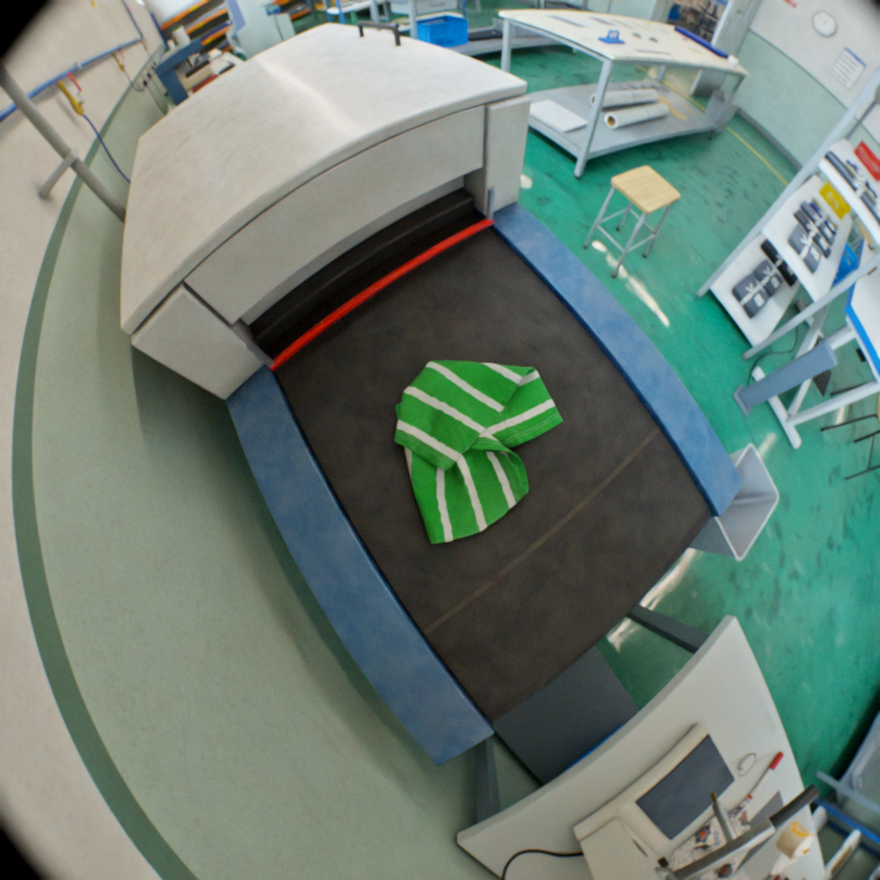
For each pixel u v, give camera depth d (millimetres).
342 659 590
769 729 385
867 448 1300
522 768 943
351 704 505
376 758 440
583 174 1724
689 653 1134
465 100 347
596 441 512
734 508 1072
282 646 454
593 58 2345
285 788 251
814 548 1191
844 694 927
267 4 2004
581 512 489
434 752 400
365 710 527
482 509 489
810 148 1701
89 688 126
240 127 362
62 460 206
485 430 495
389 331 559
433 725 411
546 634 451
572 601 461
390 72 375
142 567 276
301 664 466
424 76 365
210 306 381
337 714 450
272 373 539
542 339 551
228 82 454
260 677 361
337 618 449
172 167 356
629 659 1148
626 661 1146
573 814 384
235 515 554
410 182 436
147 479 358
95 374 308
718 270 1291
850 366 1442
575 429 517
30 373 175
